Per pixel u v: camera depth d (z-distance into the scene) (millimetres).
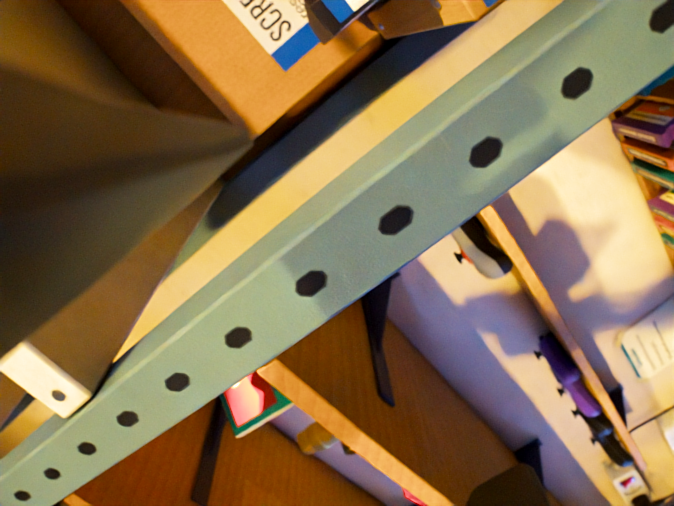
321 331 387
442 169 141
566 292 616
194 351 171
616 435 699
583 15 121
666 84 416
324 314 164
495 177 143
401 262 156
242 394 519
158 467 467
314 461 731
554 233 574
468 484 445
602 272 604
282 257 154
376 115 502
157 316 615
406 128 158
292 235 156
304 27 364
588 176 539
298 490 644
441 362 664
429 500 372
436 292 609
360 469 774
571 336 501
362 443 332
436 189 144
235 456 584
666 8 118
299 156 468
